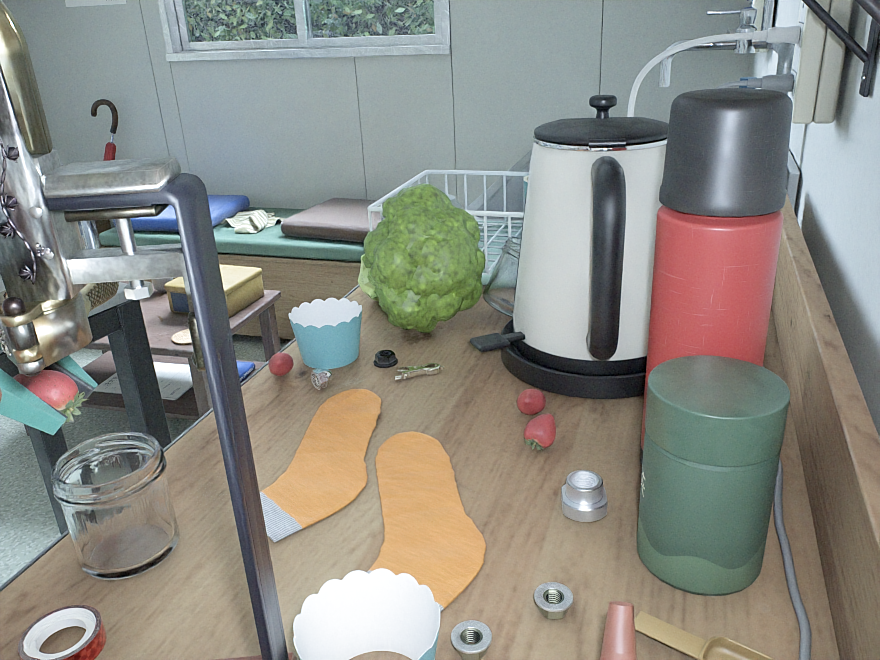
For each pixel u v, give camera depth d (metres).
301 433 0.620
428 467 0.562
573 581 0.450
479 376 0.700
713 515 0.410
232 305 2.171
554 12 2.515
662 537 0.434
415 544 0.483
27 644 0.411
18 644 0.408
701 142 0.434
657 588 0.441
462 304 0.796
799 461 0.552
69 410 0.327
